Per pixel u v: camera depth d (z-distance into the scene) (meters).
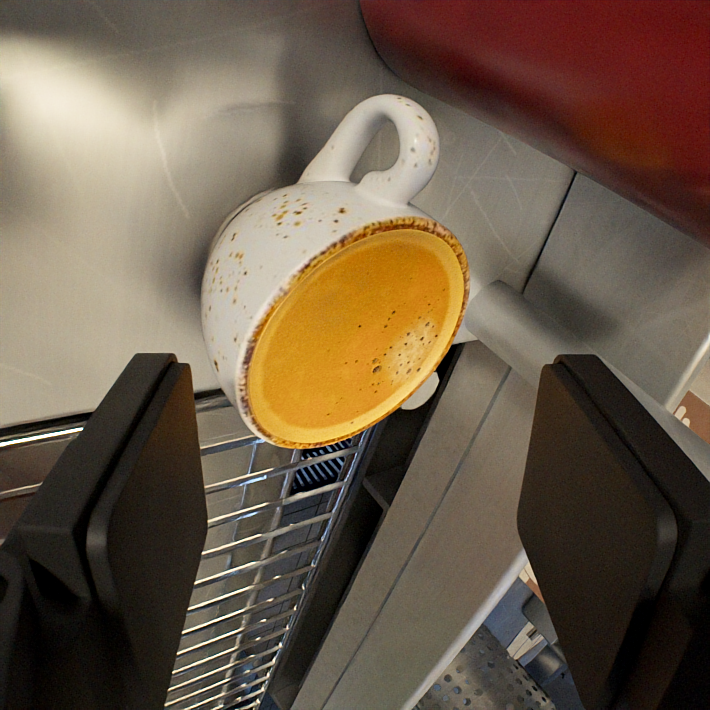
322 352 0.140
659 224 0.206
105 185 0.131
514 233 0.232
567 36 0.093
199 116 0.134
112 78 0.117
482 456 0.320
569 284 0.241
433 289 0.149
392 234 0.128
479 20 0.108
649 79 0.084
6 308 0.134
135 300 0.155
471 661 0.631
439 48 0.123
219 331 0.131
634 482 0.056
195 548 0.085
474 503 0.329
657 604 0.053
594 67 0.092
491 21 0.105
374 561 0.410
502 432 0.307
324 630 0.915
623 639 0.056
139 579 0.059
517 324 0.229
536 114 0.113
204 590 0.506
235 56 0.130
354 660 0.451
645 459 0.058
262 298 0.121
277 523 0.433
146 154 0.133
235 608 0.509
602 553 0.063
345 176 0.145
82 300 0.145
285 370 0.136
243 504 0.456
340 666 0.468
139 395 0.069
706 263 0.194
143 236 0.145
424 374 0.168
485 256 0.231
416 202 0.192
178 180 0.141
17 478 0.318
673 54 0.079
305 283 0.123
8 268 0.129
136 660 0.056
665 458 0.058
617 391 0.072
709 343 0.199
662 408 0.197
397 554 0.389
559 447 0.077
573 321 0.242
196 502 0.086
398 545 0.387
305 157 0.158
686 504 0.051
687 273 0.201
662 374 0.214
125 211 0.138
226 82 0.133
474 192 0.205
